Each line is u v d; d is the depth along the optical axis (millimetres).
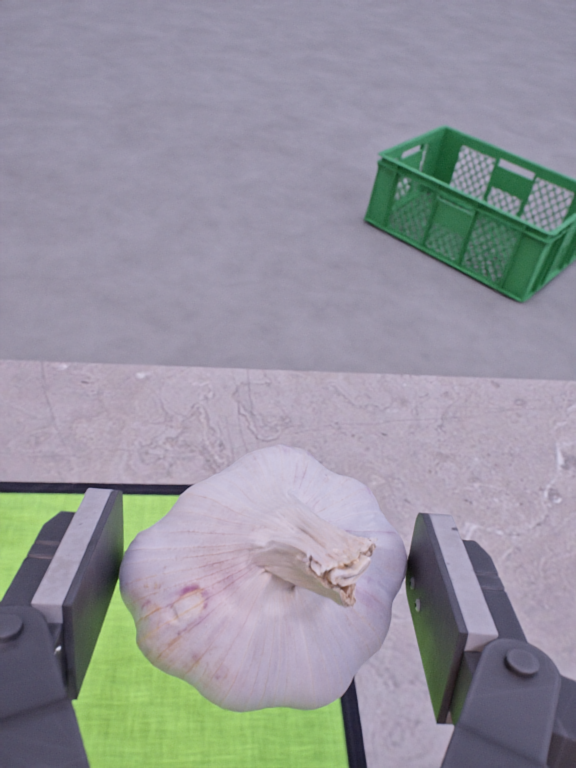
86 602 120
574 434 451
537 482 416
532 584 362
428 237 2120
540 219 2241
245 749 285
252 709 131
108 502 136
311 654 125
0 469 379
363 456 416
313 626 125
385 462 414
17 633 101
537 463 428
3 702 91
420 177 2040
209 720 292
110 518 134
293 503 126
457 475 413
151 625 129
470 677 108
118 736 284
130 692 297
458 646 112
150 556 134
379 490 398
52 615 110
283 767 282
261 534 123
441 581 123
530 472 422
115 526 140
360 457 415
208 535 130
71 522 129
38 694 92
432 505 394
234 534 127
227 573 126
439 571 125
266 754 285
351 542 107
